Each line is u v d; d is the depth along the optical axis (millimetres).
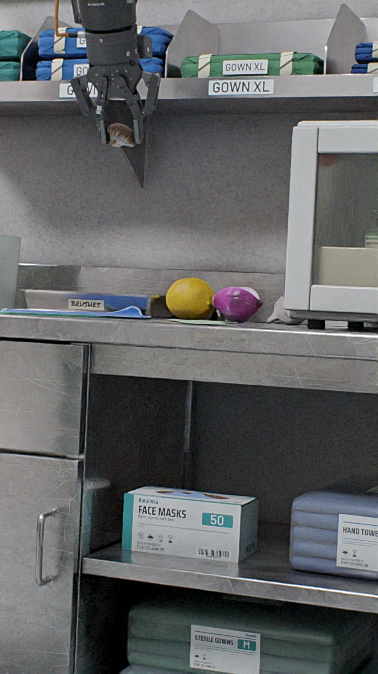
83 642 1834
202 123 2271
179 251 2290
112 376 1891
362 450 2171
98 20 1749
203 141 2271
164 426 2104
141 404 2005
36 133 2393
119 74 1808
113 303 2154
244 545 1848
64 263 2374
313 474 2203
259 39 2218
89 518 1830
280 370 1700
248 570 1772
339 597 1673
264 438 2235
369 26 2147
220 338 1707
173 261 2294
